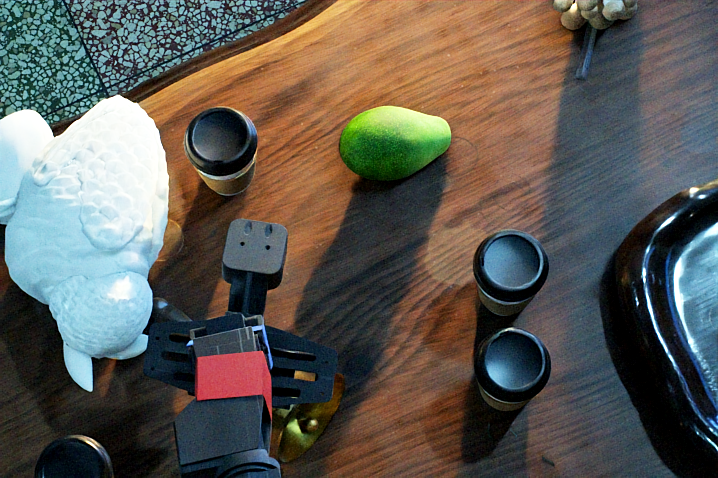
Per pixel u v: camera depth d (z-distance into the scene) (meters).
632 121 1.682
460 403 1.604
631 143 1.676
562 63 1.701
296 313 1.631
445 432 1.596
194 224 1.658
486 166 1.671
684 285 1.588
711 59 1.700
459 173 1.669
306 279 1.640
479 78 1.697
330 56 1.706
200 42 2.538
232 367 1.250
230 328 1.317
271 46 1.710
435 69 1.701
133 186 1.555
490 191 1.663
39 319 1.632
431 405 1.604
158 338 1.398
